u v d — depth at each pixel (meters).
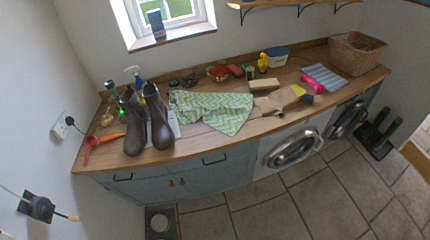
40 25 0.523
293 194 0.981
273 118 0.654
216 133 0.647
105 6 0.731
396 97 0.893
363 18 1.100
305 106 0.667
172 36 0.951
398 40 0.783
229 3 0.807
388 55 0.924
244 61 1.113
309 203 0.878
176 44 0.961
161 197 0.925
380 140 0.971
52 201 0.365
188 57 1.028
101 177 0.642
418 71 0.636
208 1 0.954
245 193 1.092
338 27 1.136
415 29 0.591
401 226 0.365
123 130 0.741
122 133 0.723
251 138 0.606
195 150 0.591
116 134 0.690
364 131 1.151
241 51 1.084
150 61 0.984
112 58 0.910
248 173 0.922
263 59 0.896
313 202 0.873
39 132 0.440
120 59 0.927
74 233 0.373
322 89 0.700
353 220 0.626
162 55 0.981
